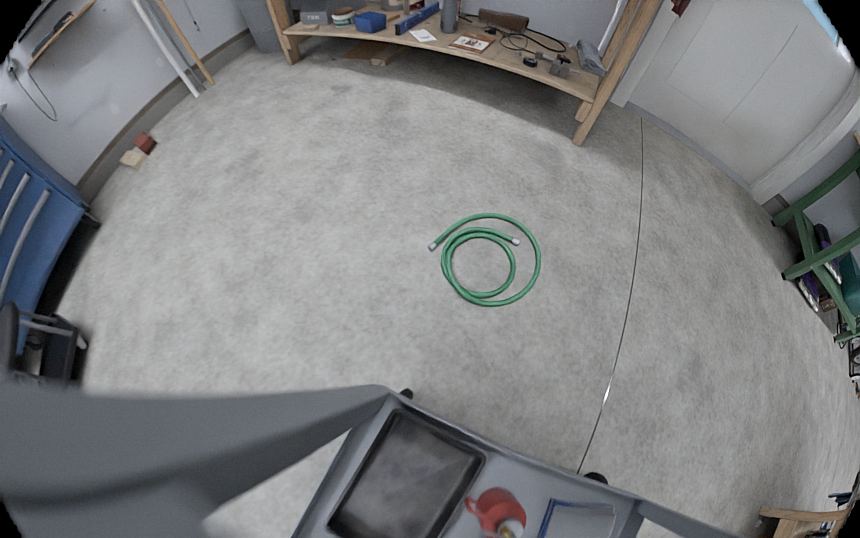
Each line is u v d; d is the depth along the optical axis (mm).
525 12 961
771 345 674
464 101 1060
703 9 517
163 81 1002
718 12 474
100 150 845
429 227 819
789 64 365
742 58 556
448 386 658
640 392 643
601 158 963
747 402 602
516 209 850
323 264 771
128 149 1010
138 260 772
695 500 502
